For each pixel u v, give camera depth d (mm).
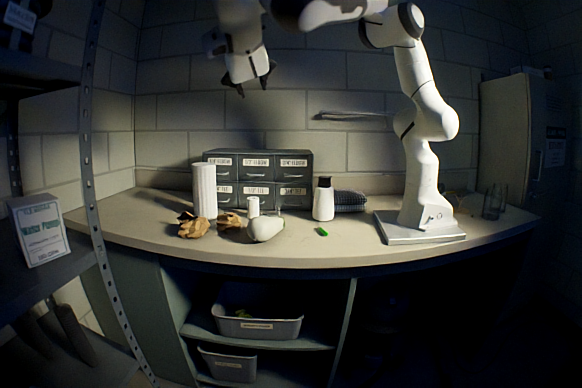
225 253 581
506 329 657
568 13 505
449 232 574
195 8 1156
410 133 689
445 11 1056
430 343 849
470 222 646
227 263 582
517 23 998
